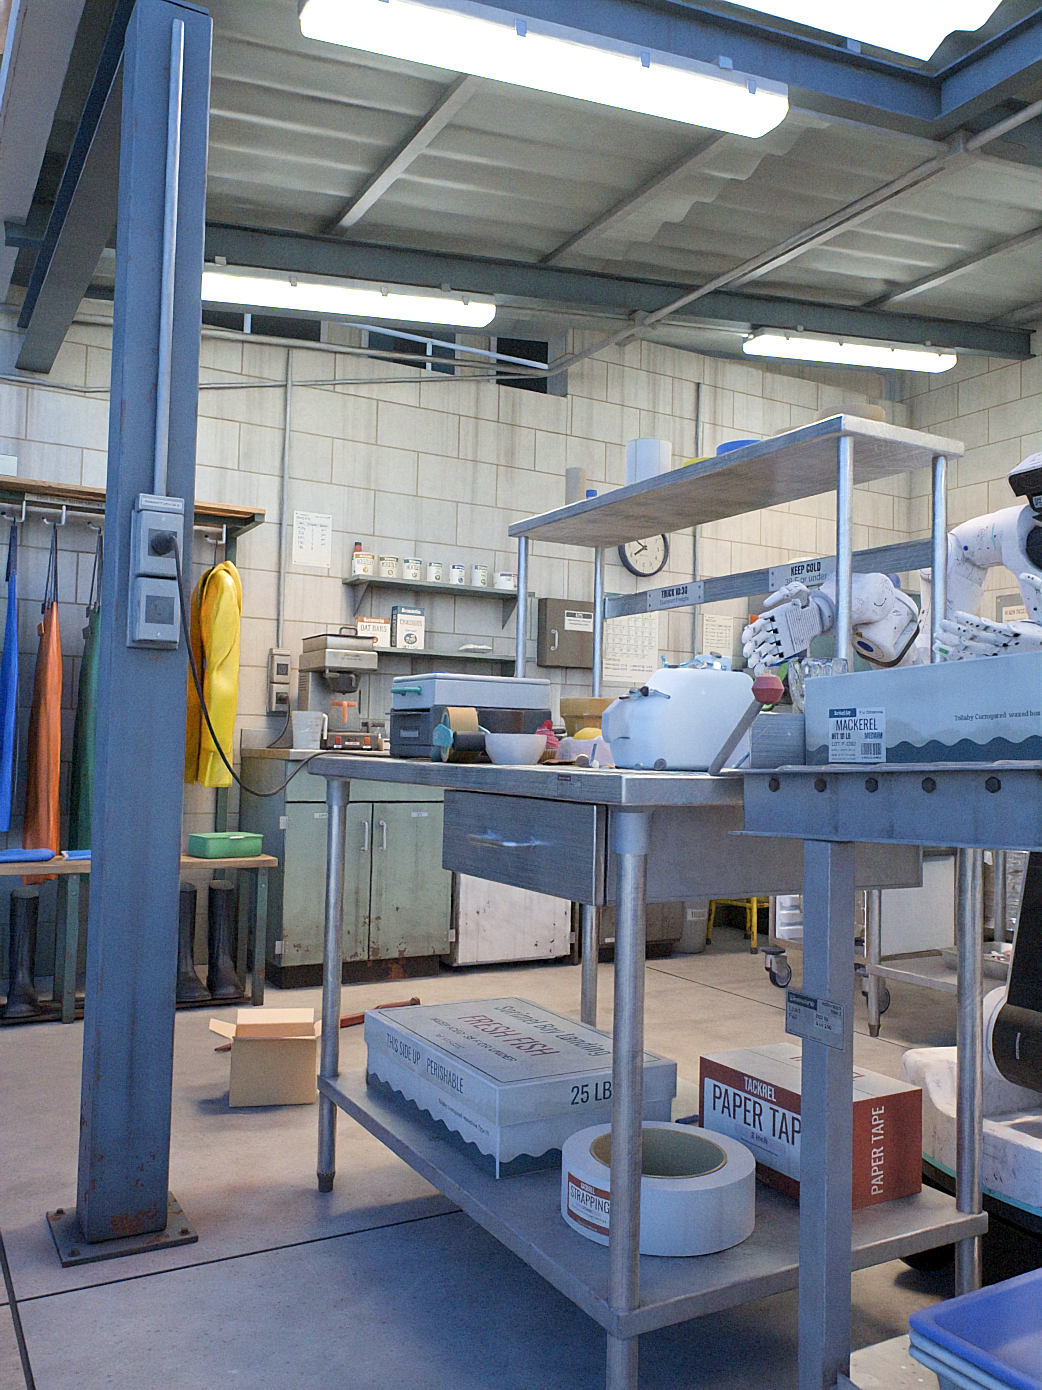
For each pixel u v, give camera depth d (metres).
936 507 1.789
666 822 1.483
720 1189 1.514
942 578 1.781
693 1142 1.705
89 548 4.341
